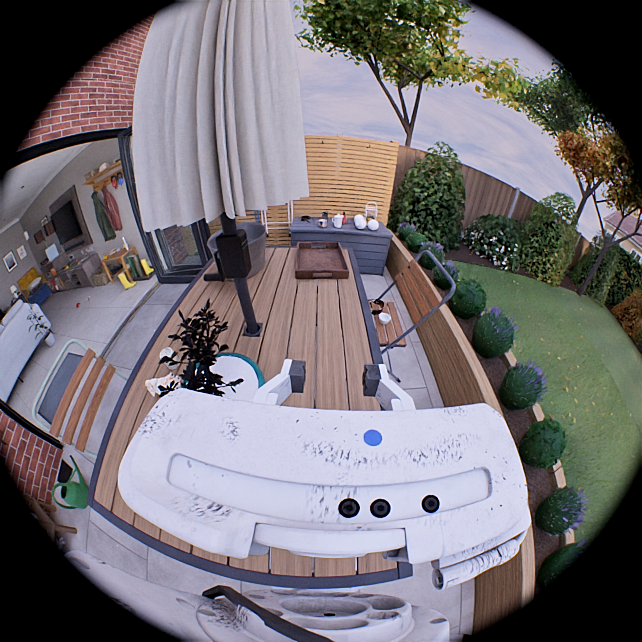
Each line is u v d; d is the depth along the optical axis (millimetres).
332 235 2098
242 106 197
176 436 71
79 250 2044
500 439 68
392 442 77
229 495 55
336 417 90
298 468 67
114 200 1650
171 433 72
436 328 1433
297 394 539
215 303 810
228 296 847
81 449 315
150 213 258
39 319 976
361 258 2295
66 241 1737
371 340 694
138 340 1513
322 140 1724
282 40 133
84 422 382
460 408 90
